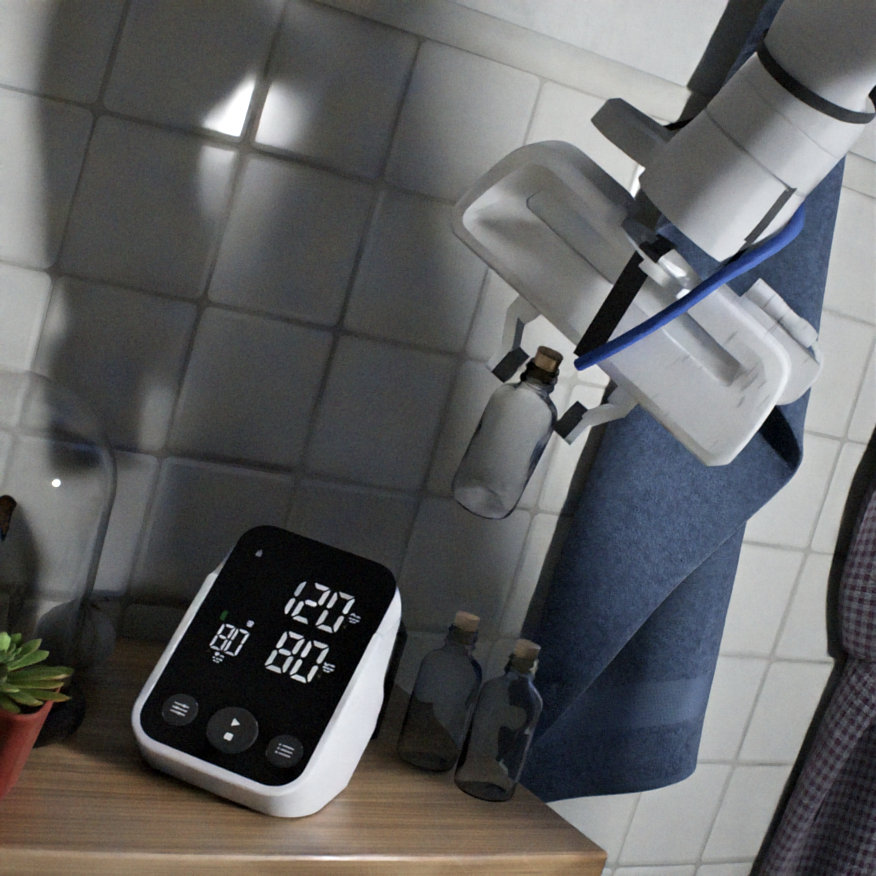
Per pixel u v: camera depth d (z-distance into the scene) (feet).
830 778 4.875
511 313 2.843
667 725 4.212
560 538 4.234
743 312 2.714
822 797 4.911
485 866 2.948
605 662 4.156
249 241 3.535
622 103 2.773
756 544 4.626
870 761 4.968
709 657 4.224
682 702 4.212
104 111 3.277
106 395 3.463
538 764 4.399
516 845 3.026
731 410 2.732
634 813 4.691
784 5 2.543
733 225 2.611
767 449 4.129
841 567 4.853
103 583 3.586
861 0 2.418
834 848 5.013
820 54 2.486
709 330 2.714
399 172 3.679
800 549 4.731
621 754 4.252
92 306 3.388
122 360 3.460
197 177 3.428
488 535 4.108
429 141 3.695
